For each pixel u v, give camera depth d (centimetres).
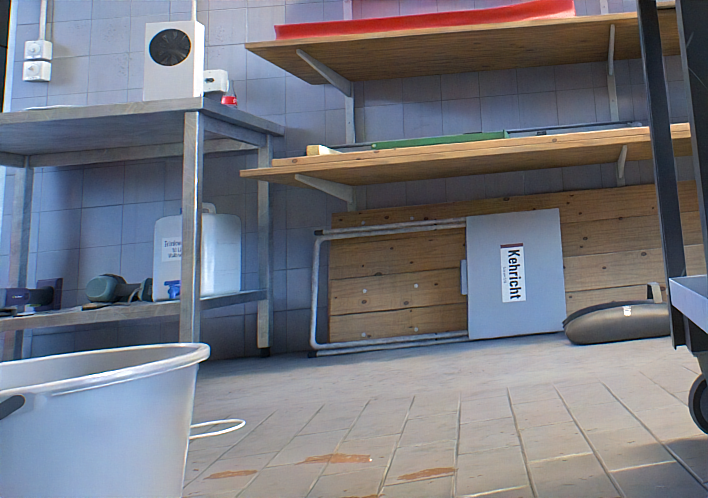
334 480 102.9
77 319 209.2
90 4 287.3
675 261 114.3
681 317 112.6
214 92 279.9
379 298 252.6
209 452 126.2
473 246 253.5
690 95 71.4
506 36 243.6
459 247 265.6
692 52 71.8
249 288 267.9
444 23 241.1
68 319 209.1
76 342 261.7
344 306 251.3
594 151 240.6
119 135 248.3
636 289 255.8
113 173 274.4
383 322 249.8
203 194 274.1
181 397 60.7
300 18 289.6
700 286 113.3
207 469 115.3
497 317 245.0
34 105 278.4
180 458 61.0
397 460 110.1
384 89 285.1
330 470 108.1
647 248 267.2
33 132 230.8
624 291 255.5
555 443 111.0
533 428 121.4
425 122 283.1
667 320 212.1
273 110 281.7
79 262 267.4
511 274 250.2
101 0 287.8
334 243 264.9
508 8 241.1
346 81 279.4
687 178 282.7
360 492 96.5
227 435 138.1
